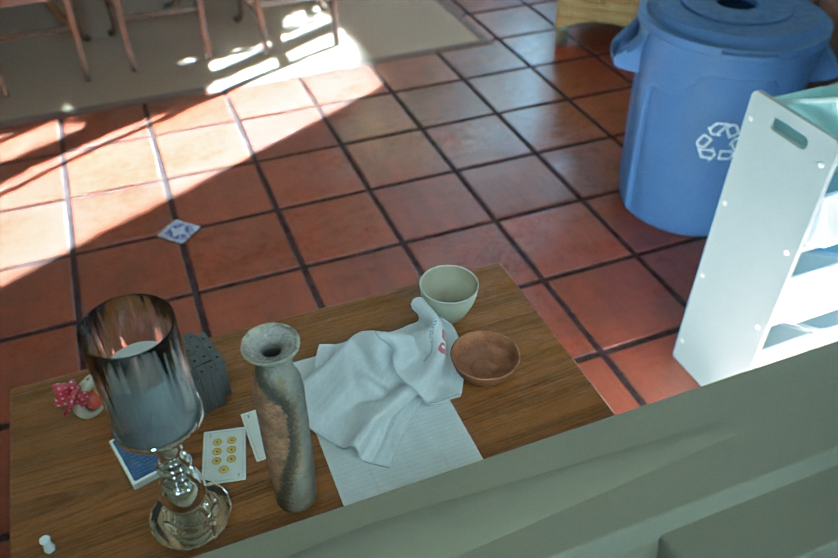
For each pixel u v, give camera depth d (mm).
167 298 2508
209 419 1177
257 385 904
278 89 3614
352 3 4407
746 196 1855
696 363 2206
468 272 1334
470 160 3137
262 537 905
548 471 965
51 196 2947
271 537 904
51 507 1061
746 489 941
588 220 2823
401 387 1184
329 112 3445
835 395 1051
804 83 2409
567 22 3879
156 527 1026
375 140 3259
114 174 3064
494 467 977
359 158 3151
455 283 1358
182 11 3898
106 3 3918
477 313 1355
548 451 995
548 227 2791
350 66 3786
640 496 923
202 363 1158
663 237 2745
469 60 3848
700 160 2533
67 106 3481
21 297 2508
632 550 920
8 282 2565
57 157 3161
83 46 3970
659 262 2638
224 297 2507
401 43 3990
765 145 1758
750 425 1012
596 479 944
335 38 3945
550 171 3074
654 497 921
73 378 1241
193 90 3595
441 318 1303
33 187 2994
